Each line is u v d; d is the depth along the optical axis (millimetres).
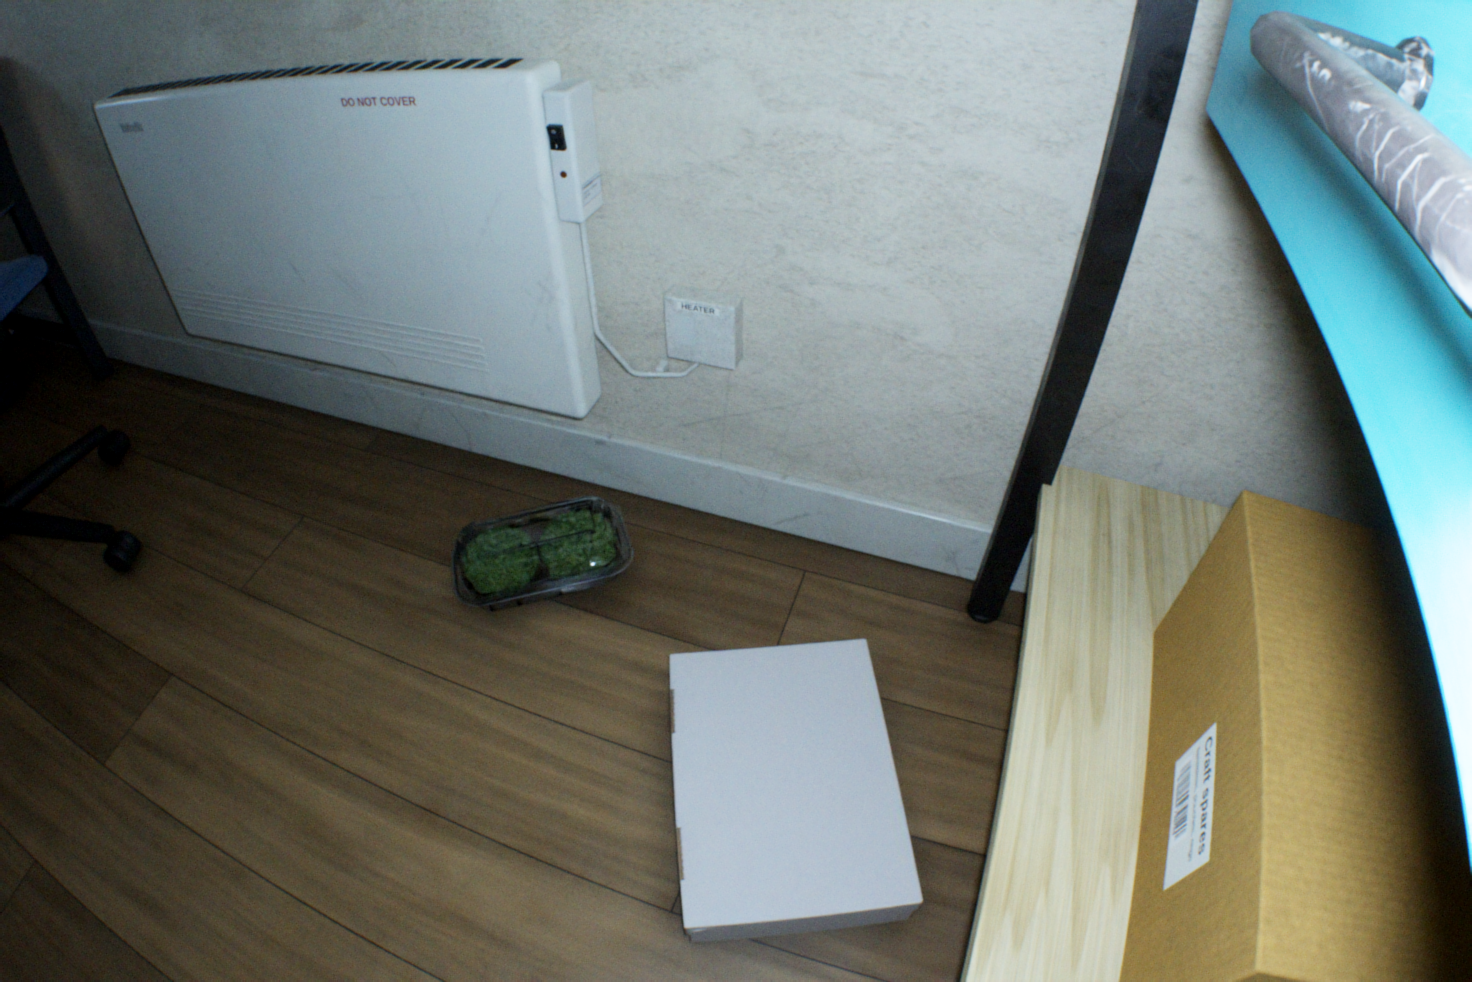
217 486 1186
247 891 730
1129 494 785
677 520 1118
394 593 1029
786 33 644
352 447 1245
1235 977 311
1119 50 549
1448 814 331
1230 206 598
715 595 1024
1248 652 439
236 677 928
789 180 749
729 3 639
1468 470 81
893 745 867
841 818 735
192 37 835
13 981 608
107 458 1218
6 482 1212
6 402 1381
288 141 795
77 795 789
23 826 748
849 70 649
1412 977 273
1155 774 539
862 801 747
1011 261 724
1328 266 136
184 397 1370
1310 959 292
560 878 763
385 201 815
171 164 883
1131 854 519
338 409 1282
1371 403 112
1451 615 79
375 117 737
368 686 925
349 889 743
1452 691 75
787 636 977
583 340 899
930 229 733
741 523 1112
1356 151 65
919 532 1004
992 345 797
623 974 693
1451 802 335
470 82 676
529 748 870
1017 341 782
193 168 875
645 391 1023
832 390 916
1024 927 489
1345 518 755
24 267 875
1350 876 318
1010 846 533
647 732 886
